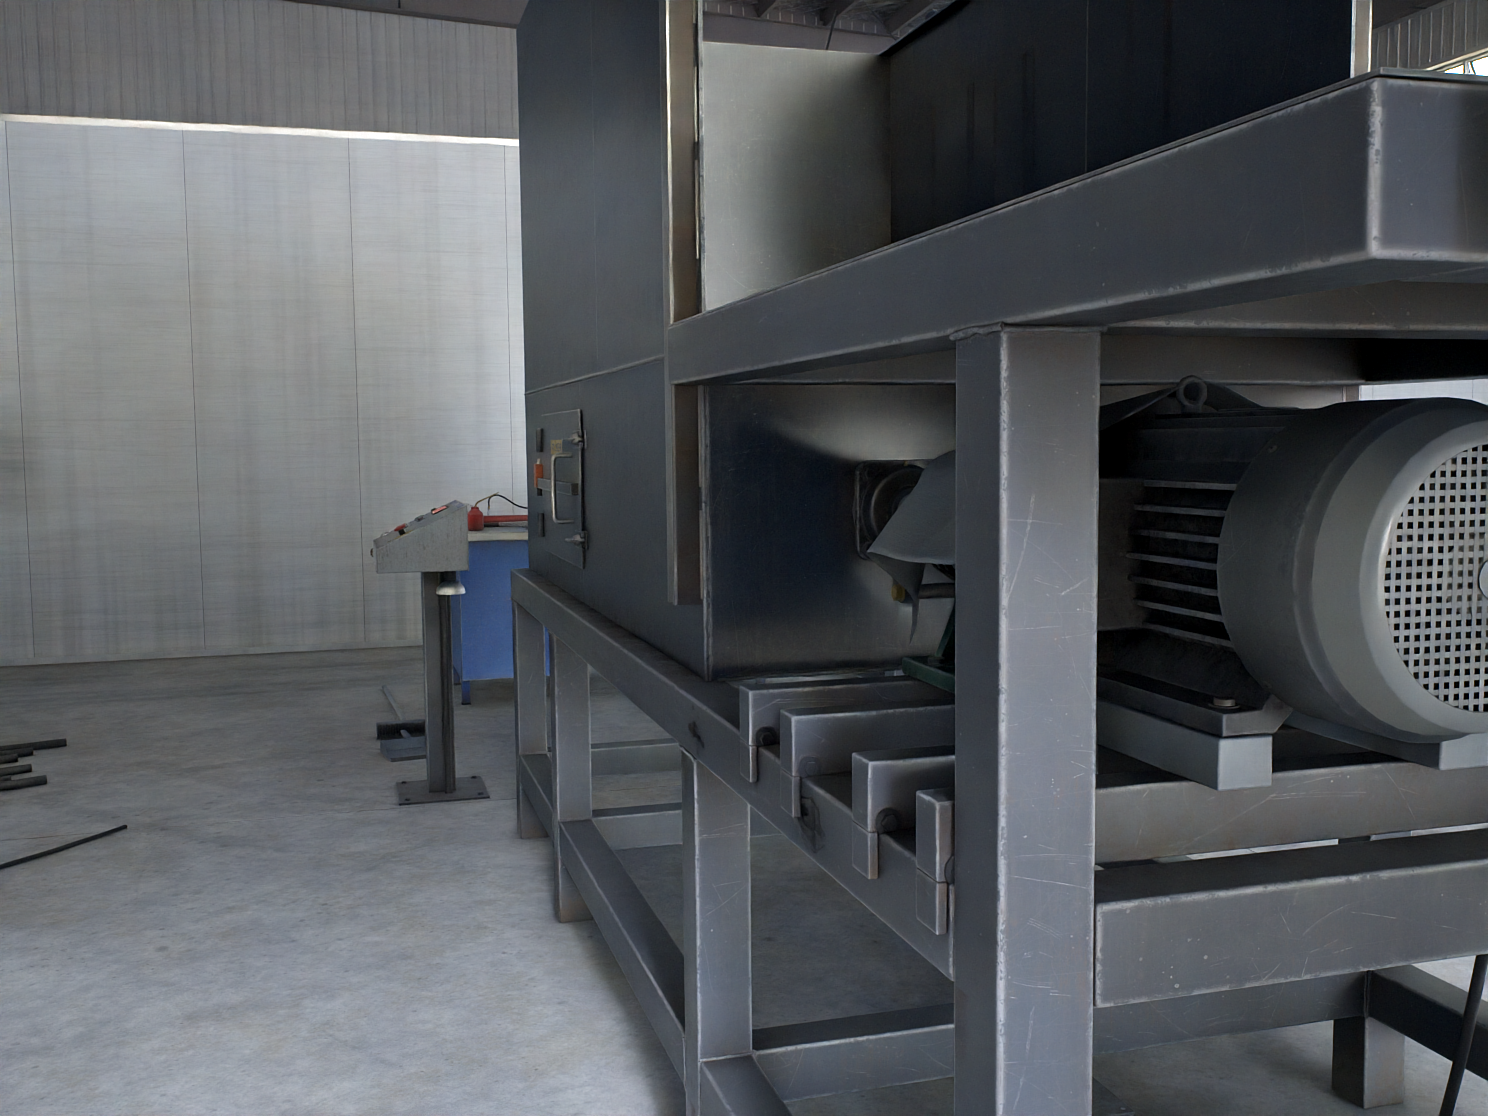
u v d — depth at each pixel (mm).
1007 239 1120
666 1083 2761
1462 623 1161
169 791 5140
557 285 3737
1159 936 1224
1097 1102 2484
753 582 2348
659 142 2536
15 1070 2849
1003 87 3929
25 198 7983
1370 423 1191
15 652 8154
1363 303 1230
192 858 4302
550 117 3756
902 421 2401
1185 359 2437
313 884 4034
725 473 2319
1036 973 1191
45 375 8084
